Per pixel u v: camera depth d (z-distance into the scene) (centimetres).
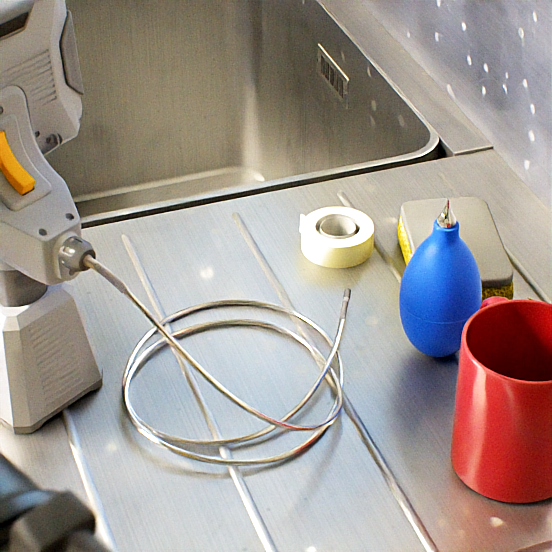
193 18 165.0
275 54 161.9
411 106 126.8
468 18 120.7
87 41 162.0
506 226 111.7
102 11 160.6
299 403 93.7
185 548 84.2
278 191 116.0
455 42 124.3
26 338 89.8
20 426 92.1
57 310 91.2
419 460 90.3
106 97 166.8
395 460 90.3
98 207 171.6
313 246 107.0
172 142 173.3
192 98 170.8
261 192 116.5
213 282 105.9
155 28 164.0
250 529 85.5
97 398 95.4
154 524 85.9
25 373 90.5
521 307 87.6
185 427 93.0
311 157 156.5
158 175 175.2
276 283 105.5
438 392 95.6
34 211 85.1
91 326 101.7
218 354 99.1
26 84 86.3
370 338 100.4
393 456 90.6
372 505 87.1
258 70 168.8
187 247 109.6
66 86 89.3
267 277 106.4
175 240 110.4
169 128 172.1
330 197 115.2
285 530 85.4
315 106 151.9
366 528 85.5
